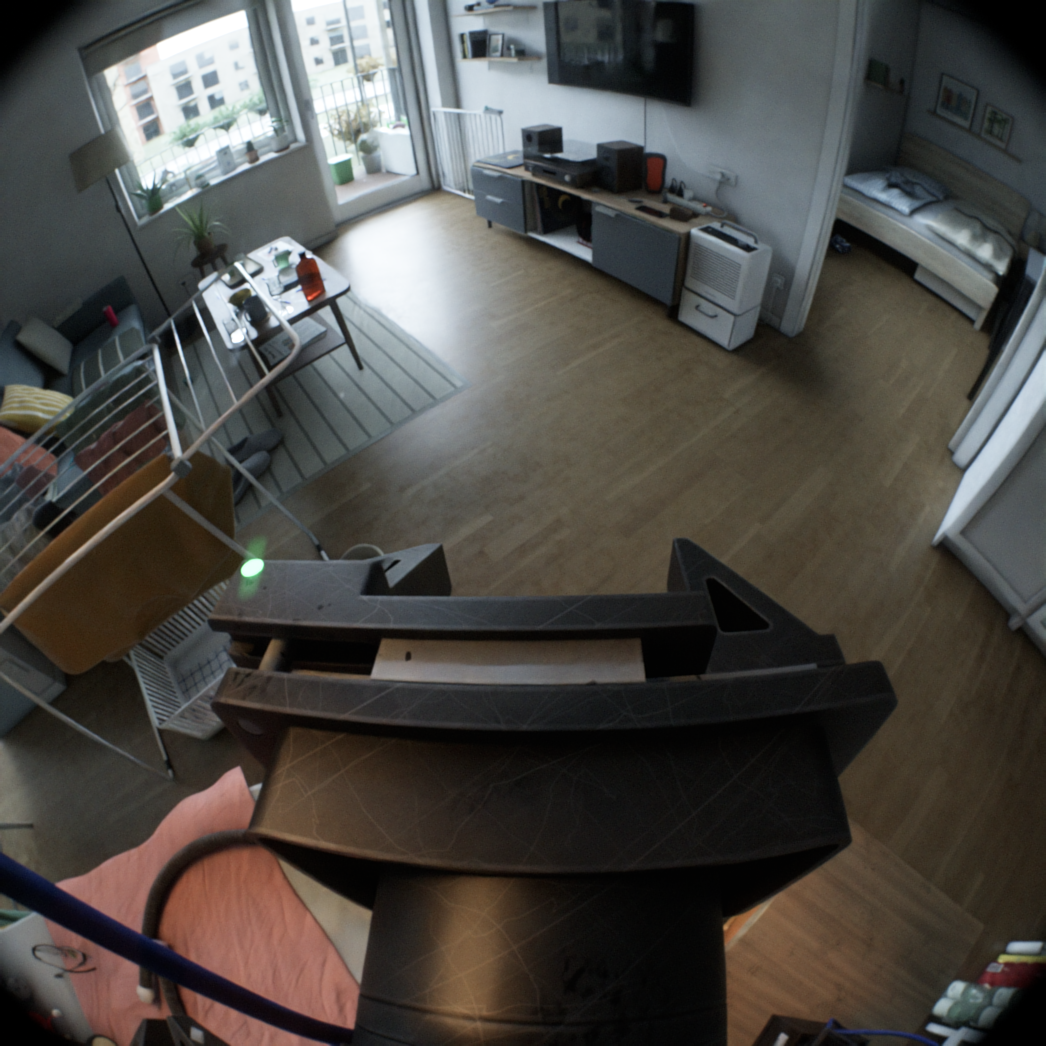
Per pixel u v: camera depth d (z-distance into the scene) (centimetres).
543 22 184.6
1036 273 125.9
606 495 169.1
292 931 34.1
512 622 7.7
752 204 185.6
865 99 224.0
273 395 195.3
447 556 160.2
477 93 265.1
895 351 210.8
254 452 189.4
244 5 153.2
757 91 140.5
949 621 130.3
